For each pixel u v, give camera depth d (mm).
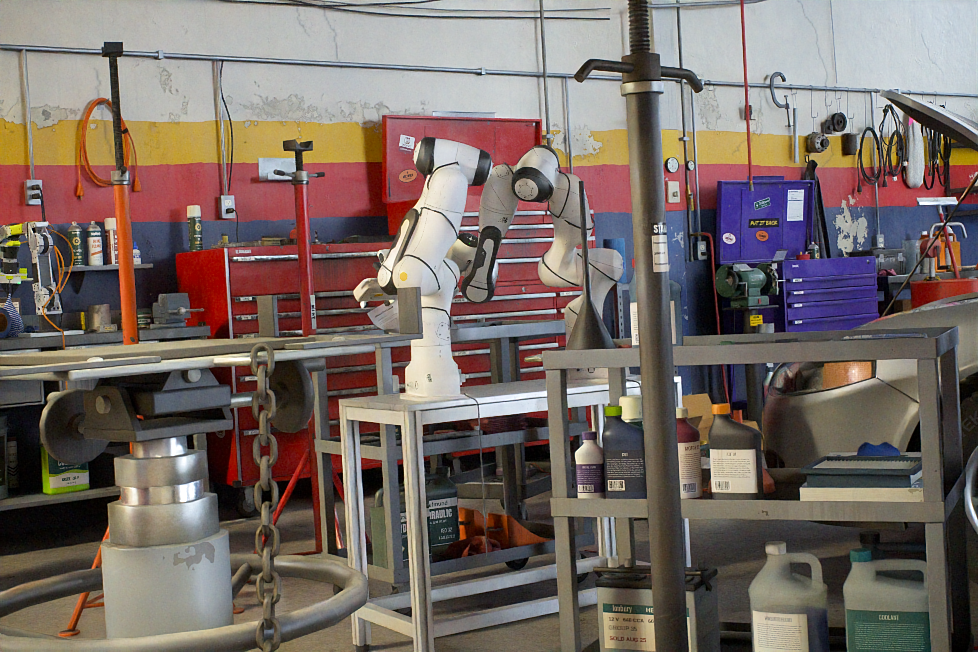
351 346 1252
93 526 6492
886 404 4158
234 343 1209
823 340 2964
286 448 6543
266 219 7155
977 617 3958
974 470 4081
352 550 3934
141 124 6780
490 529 4585
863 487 2858
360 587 1246
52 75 6537
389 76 7582
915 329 3173
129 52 6707
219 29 7018
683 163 8807
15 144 6436
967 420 4056
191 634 1102
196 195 6939
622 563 3438
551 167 3995
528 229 7379
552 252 4113
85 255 6617
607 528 4401
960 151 10393
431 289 3816
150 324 6147
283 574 1403
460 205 3806
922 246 8867
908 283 9905
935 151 10093
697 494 3004
